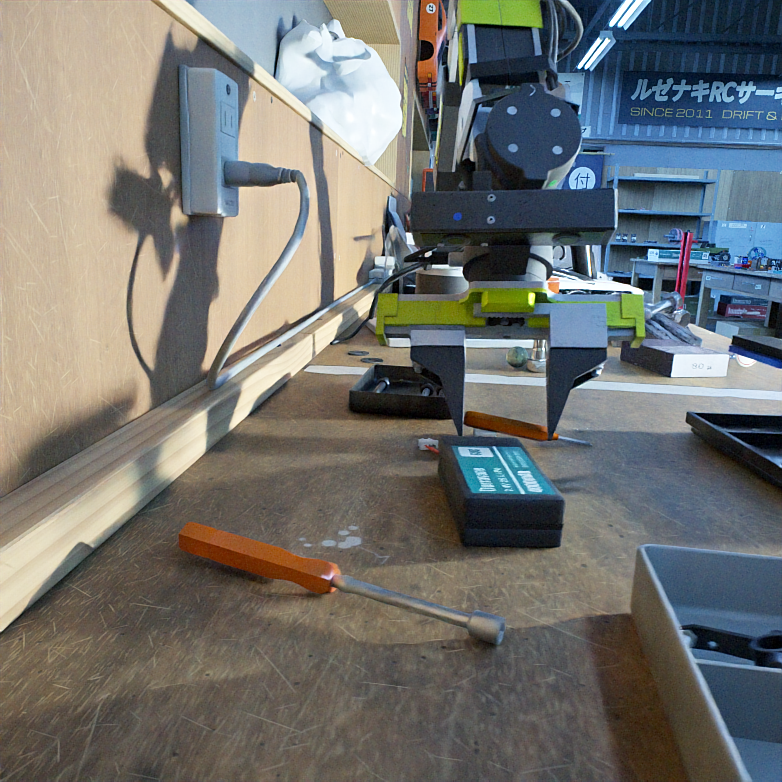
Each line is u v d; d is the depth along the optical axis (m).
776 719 0.190
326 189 0.926
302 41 1.131
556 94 0.502
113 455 0.325
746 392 0.665
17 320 0.278
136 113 0.370
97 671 0.214
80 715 0.194
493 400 0.589
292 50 1.141
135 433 0.360
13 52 0.266
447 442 0.381
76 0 0.307
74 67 0.308
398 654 0.229
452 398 0.463
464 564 0.293
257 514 0.335
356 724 0.196
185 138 0.429
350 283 1.200
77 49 0.310
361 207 1.283
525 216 0.407
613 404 0.594
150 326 0.403
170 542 0.302
